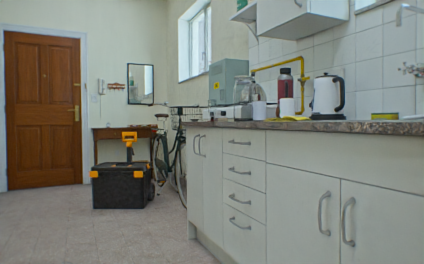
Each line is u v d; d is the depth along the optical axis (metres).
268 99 2.199
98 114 4.187
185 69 4.137
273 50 2.132
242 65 2.404
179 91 4.080
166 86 4.630
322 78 1.417
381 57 1.378
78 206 3.042
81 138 4.094
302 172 1.058
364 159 0.827
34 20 3.813
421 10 1.068
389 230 0.764
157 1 4.539
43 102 3.878
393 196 0.752
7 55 3.691
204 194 1.881
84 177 4.110
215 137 1.716
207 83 3.209
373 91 1.418
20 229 2.400
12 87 3.720
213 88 2.540
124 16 4.322
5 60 3.682
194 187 2.039
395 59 1.317
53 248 2.035
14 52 3.734
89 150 4.141
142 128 4.163
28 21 3.783
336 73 1.570
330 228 0.944
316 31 1.706
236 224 1.420
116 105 4.296
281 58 2.051
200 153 1.838
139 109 4.447
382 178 0.779
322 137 0.969
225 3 2.795
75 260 1.858
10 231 2.358
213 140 1.742
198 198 1.976
